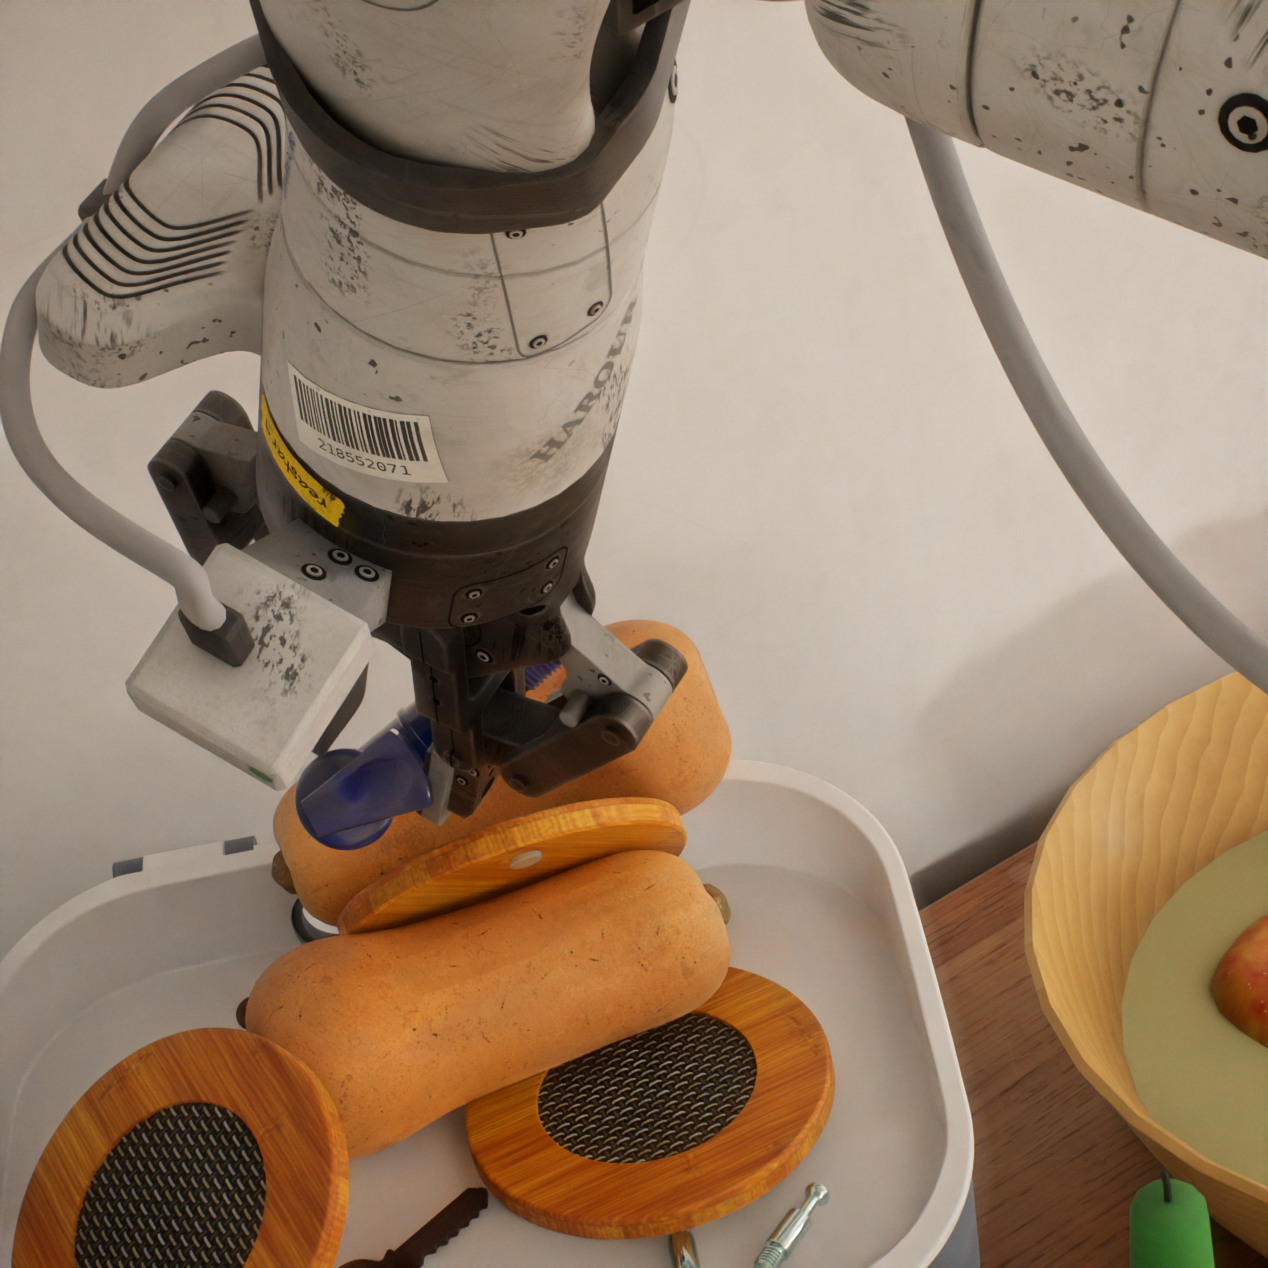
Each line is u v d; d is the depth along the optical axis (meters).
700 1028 0.748
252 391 0.808
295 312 0.517
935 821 1.073
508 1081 0.726
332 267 0.495
